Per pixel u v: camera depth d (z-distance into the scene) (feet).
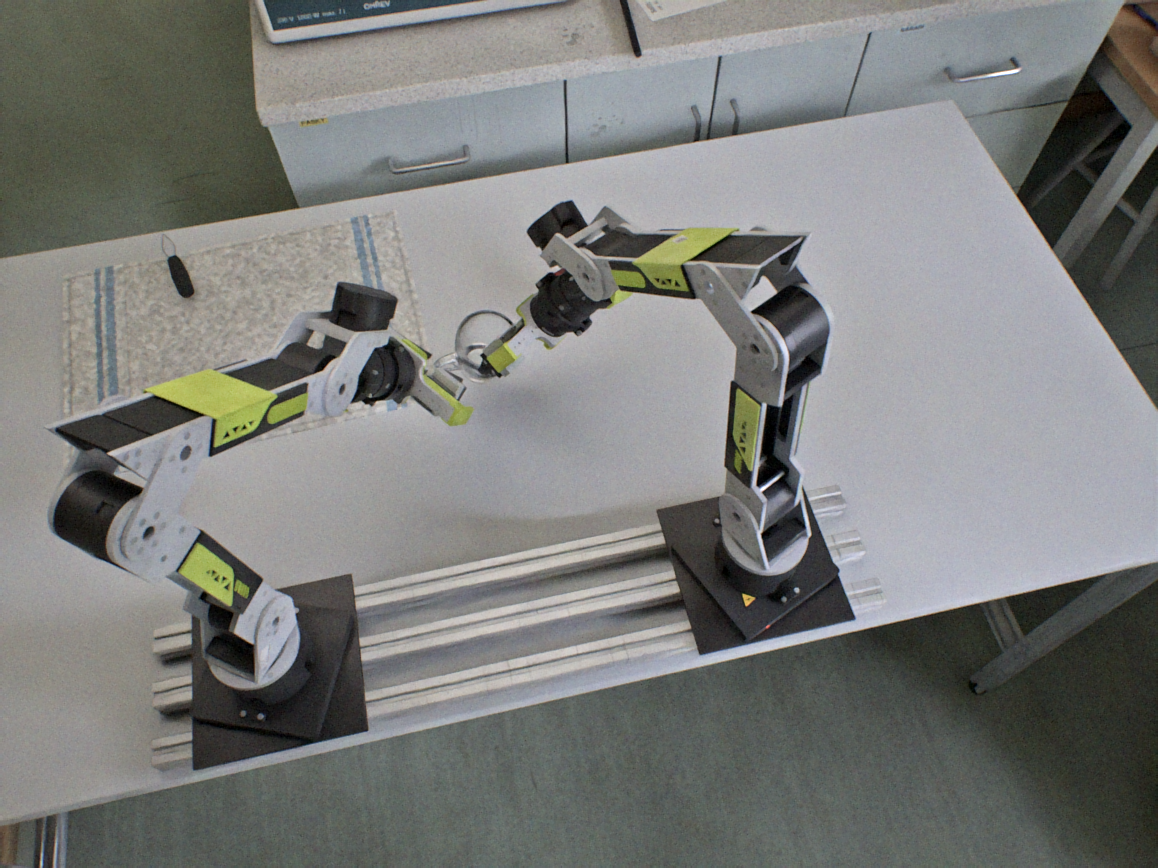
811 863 5.308
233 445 2.331
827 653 5.947
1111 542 3.612
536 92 4.722
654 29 4.614
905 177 4.666
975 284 4.298
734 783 5.540
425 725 3.304
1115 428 3.882
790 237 2.293
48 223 7.032
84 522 2.054
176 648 3.336
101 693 3.350
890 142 4.800
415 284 4.338
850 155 4.754
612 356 4.107
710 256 2.439
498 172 5.131
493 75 4.459
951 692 5.808
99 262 4.433
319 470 3.822
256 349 4.134
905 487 3.749
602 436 3.892
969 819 5.420
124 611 3.512
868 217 4.526
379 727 3.275
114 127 6.451
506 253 4.432
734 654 3.420
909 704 5.772
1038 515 3.676
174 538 2.254
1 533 3.689
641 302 4.266
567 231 3.134
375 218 4.544
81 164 6.649
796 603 3.320
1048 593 6.141
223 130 6.667
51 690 3.358
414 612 3.496
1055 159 8.270
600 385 4.027
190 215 7.268
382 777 5.582
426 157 4.927
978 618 6.057
